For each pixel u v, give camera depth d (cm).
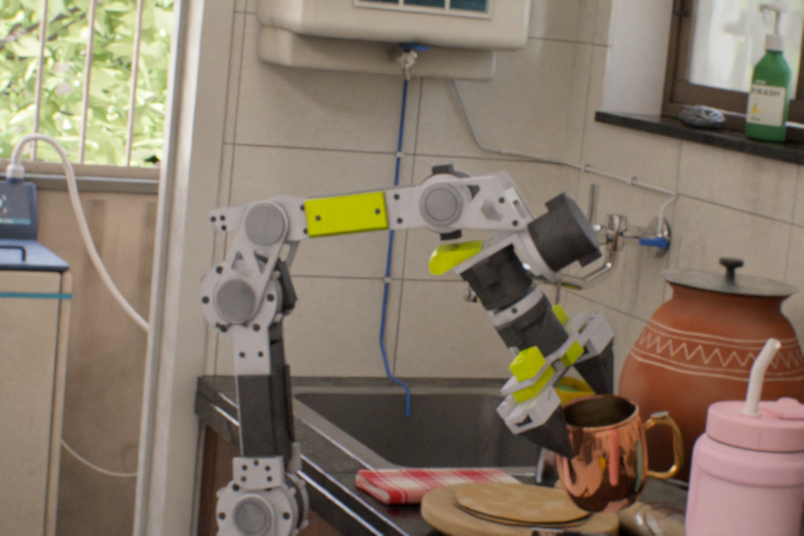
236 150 290.0
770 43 263.0
